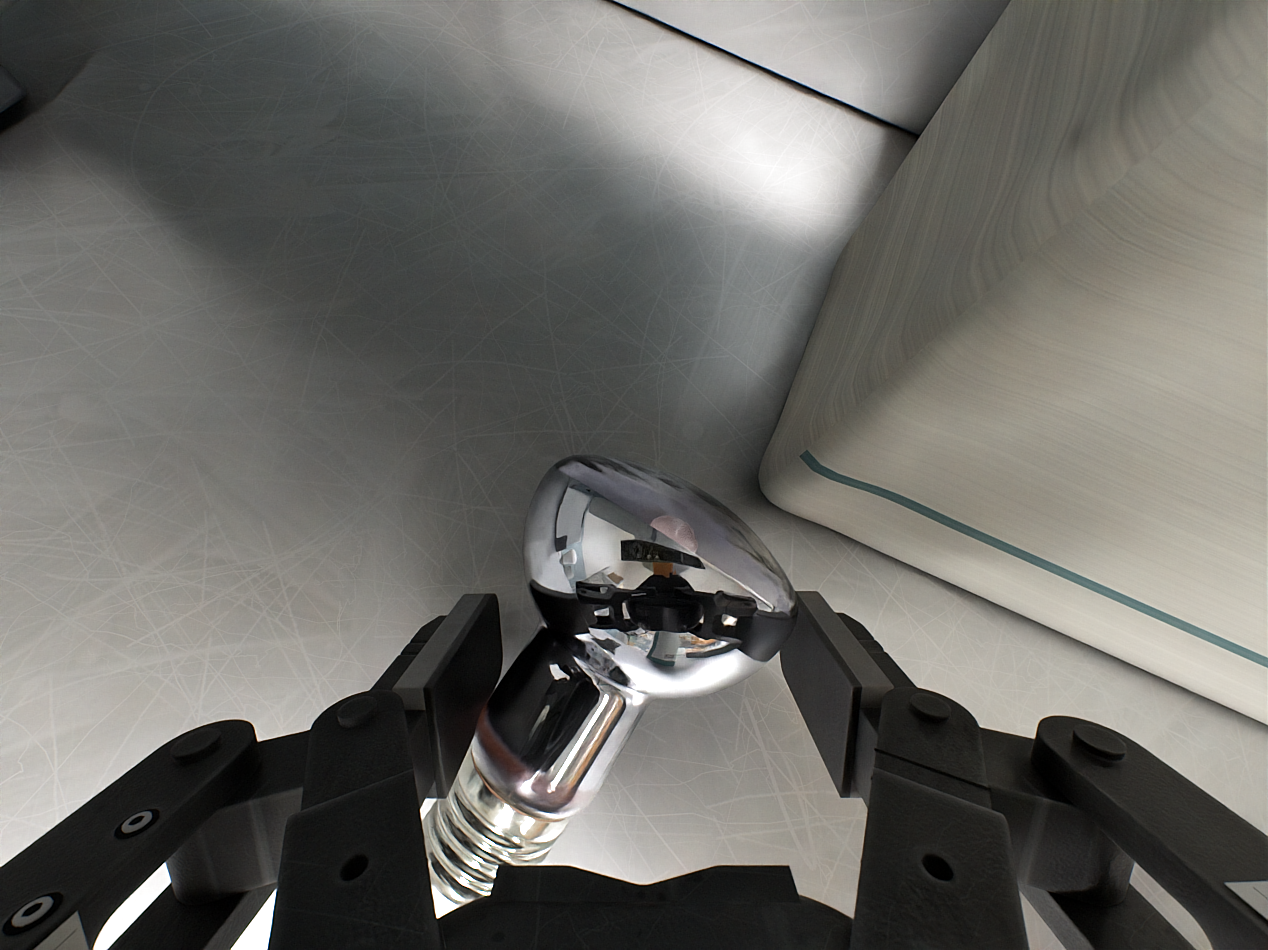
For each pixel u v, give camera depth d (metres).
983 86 0.105
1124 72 0.054
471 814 0.094
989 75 0.105
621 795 0.121
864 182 0.196
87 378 0.140
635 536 0.079
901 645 0.140
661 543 0.079
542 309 0.163
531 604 0.133
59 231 0.153
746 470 0.152
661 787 0.123
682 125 0.196
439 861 0.093
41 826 0.108
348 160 0.173
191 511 0.132
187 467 0.135
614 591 0.080
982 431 0.086
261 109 0.176
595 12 0.212
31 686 0.116
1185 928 0.125
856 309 0.125
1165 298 0.055
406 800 0.052
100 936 0.104
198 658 0.121
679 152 0.191
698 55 0.210
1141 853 0.054
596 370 0.158
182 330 0.147
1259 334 0.056
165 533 0.129
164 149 0.167
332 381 0.147
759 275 0.176
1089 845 0.062
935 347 0.076
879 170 0.199
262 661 0.122
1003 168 0.076
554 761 0.091
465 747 0.094
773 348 0.167
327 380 0.147
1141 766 0.062
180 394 0.141
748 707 0.130
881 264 0.121
